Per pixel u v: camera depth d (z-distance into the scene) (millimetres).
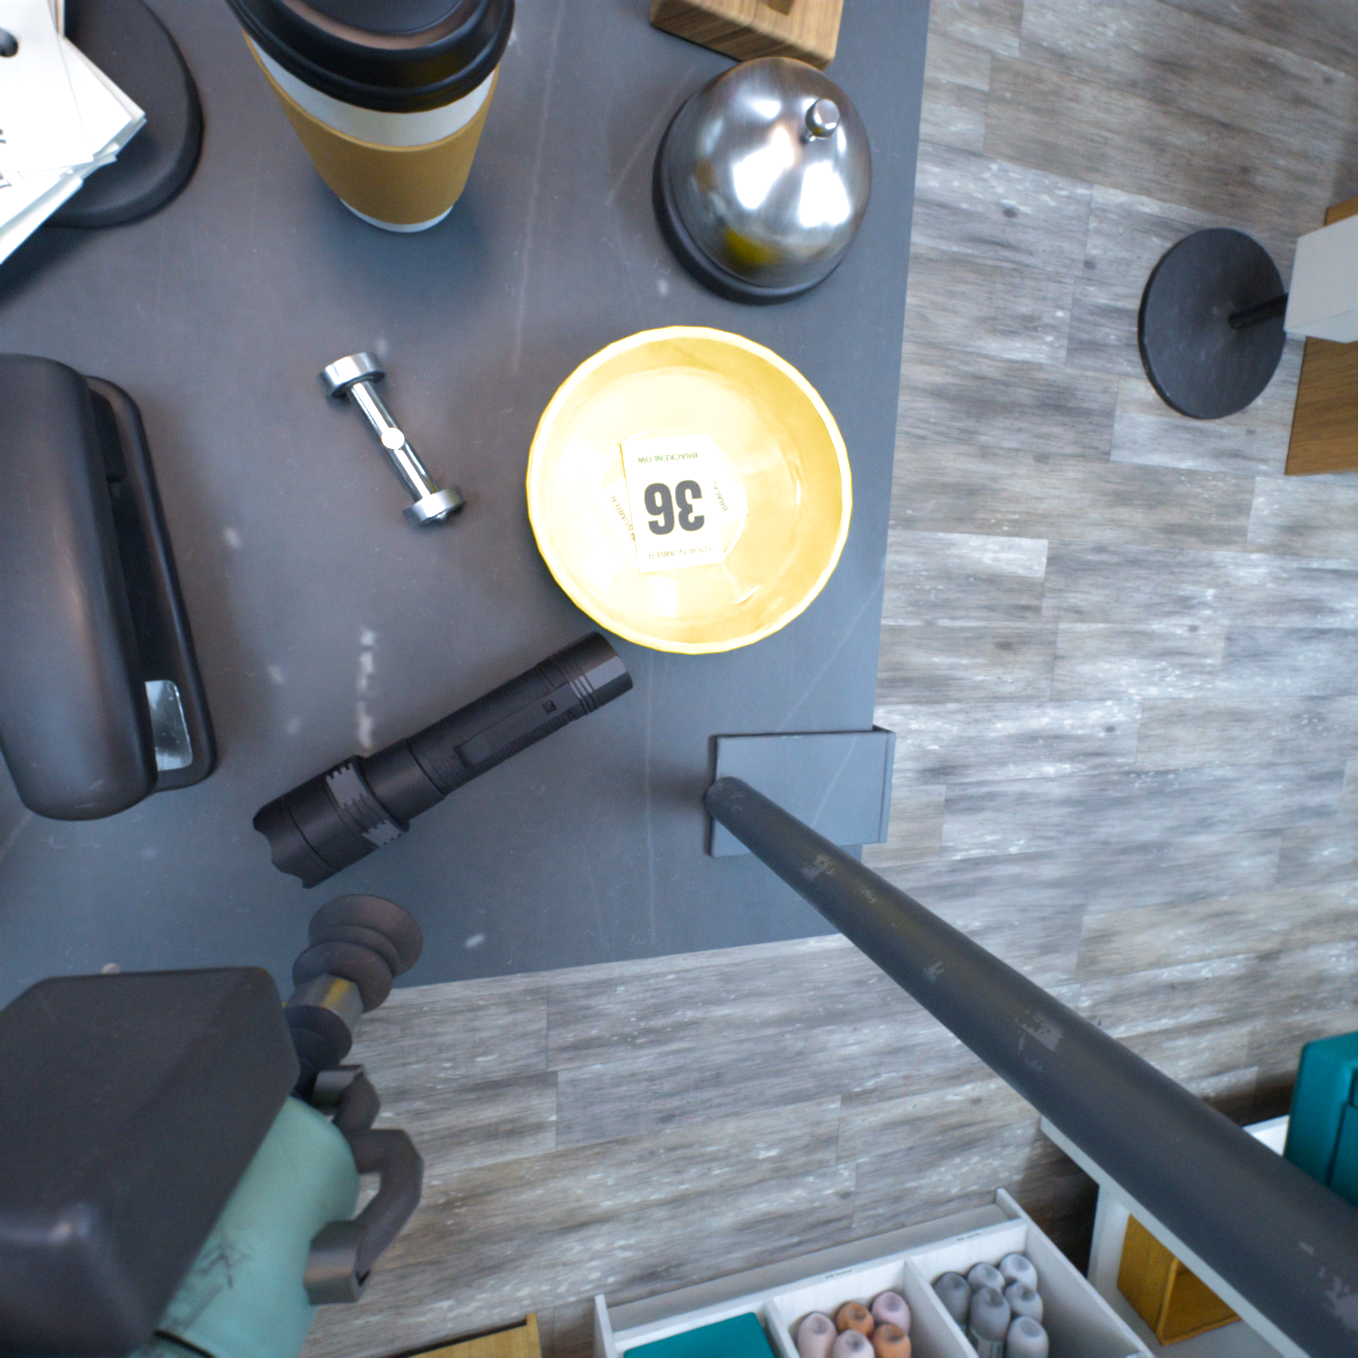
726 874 337
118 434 236
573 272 278
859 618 337
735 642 277
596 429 277
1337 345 1555
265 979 95
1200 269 1469
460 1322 1355
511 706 269
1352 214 1528
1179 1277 1664
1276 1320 101
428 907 298
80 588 200
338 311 256
